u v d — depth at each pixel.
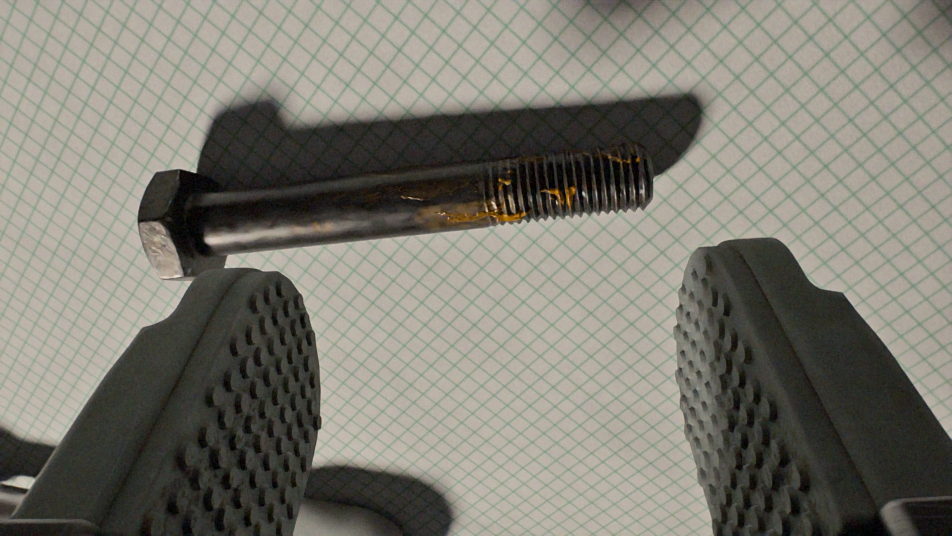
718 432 0.084
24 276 0.189
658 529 0.199
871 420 0.059
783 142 0.140
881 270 0.151
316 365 0.112
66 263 0.184
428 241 0.164
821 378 0.064
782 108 0.137
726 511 0.085
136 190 0.169
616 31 0.135
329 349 0.185
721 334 0.082
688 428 0.102
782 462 0.064
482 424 0.190
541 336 0.173
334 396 0.193
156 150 0.163
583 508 0.200
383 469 0.204
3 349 0.204
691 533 0.198
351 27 0.142
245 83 0.152
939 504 0.051
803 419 0.061
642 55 0.136
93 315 0.192
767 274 0.078
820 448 0.058
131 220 0.174
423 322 0.176
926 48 0.128
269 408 0.089
